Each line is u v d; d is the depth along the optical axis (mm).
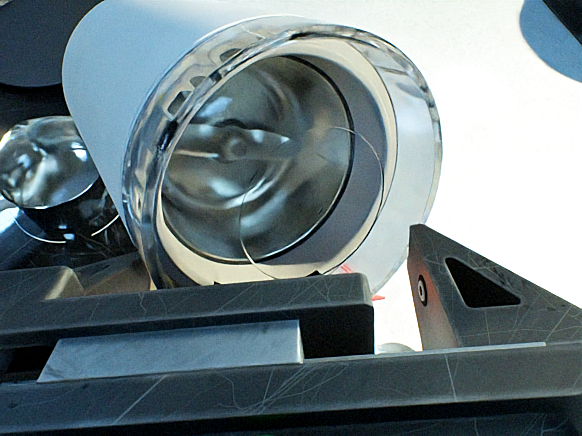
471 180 665
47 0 785
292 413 54
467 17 835
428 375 56
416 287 122
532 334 88
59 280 81
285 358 64
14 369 78
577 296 587
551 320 91
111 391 60
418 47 791
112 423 56
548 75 774
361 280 72
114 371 66
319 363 60
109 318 71
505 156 688
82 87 153
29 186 612
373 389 56
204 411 56
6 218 594
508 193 657
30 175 620
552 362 56
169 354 67
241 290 73
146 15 140
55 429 56
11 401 61
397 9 836
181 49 98
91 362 68
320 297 70
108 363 67
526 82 764
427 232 121
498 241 619
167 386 60
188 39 101
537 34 822
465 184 661
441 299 99
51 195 607
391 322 559
